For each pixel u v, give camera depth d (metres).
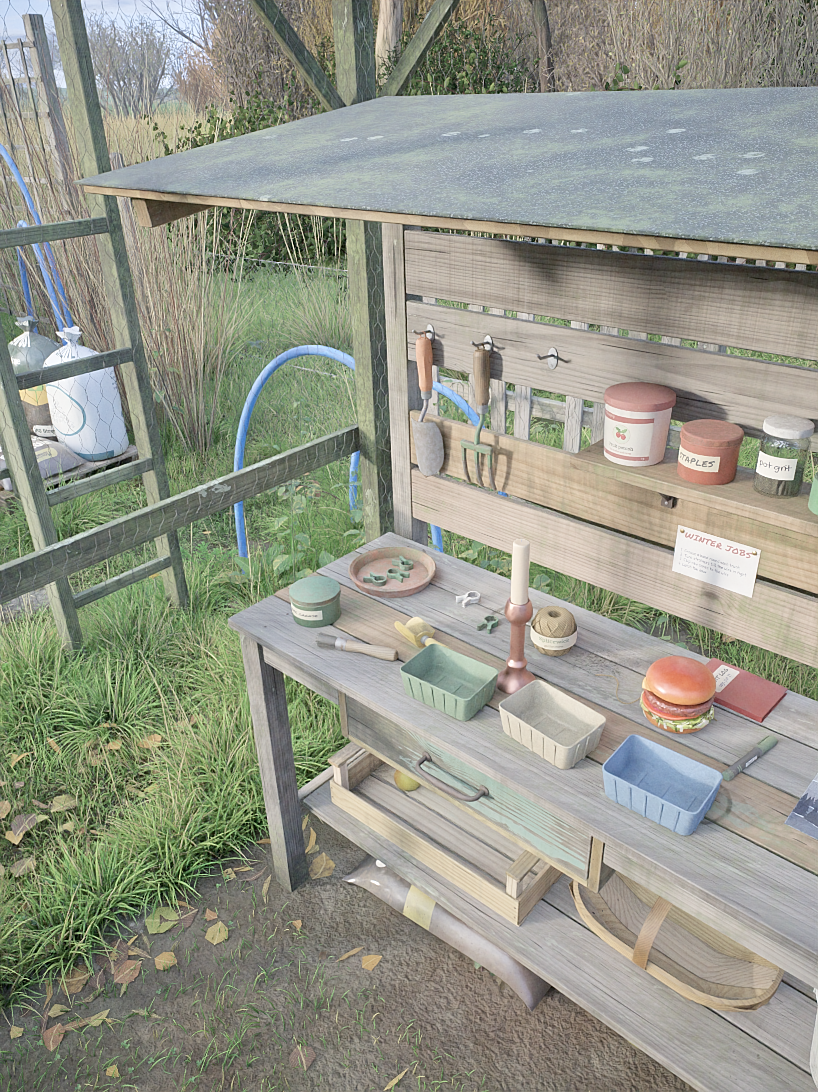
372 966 1.935
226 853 2.220
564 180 0.930
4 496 3.976
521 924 1.712
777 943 1.128
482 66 12.393
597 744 1.380
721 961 1.593
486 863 1.841
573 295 1.504
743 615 1.517
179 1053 1.773
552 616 1.613
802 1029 1.507
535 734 1.353
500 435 1.743
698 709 1.379
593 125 1.182
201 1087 1.715
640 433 1.383
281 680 1.851
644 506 1.570
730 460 1.326
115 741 2.539
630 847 1.210
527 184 0.936
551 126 1.215
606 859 1.294
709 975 1.568
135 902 2.078
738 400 1.374
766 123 1.051
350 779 2.028
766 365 1.323
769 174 0.845
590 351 1.524
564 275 1.501
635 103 1.291
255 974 1.929
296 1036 1.801
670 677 1.388
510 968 1.856
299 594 1.714
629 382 1.449
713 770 1.258
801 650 1.466
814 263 0.668
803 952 1.067
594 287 1.471
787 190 0.789
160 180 1.238
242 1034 1.795
